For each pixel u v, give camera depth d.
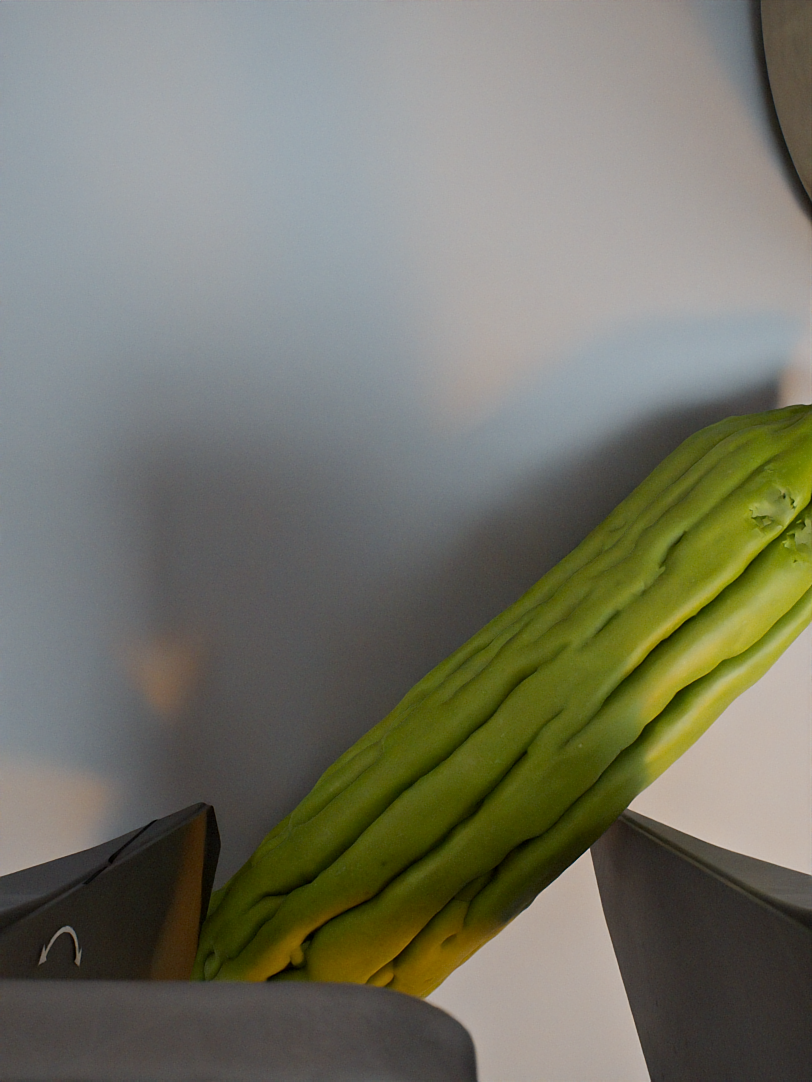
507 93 0.120
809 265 0.130
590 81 0.120
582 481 0.139
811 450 0.113
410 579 0.143
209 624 0.143
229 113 0.119
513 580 0.144
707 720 0.117
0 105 0.117
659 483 0.123
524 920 0.166
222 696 0.148
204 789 0.153
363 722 0.151
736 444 0.117
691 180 0.125
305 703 0.149
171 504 0.136
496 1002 0.172
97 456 0.133
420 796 0.117
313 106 0.120
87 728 0.148
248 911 0.129
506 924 0.128
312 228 0.125
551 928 0.167
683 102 0.122
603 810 0.117
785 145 0.124
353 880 0.119
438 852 0.117
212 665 0.146
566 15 0.118
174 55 0.117
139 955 0.106
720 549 0.110
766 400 0.136
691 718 0.115
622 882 0.126
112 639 0.143
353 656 0.146
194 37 0.116
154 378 0.130
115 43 0.116
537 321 0.130
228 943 0.129
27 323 0.127
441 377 0.132
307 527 0.139
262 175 0.122
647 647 0.111
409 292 0.128
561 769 0.113
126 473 0.135
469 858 0.116
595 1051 0.178
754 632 0.111
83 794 0.152
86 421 0.132
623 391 0.135
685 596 0.110
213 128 0.120
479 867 0.116
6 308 0.126
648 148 0.124
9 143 0.119
